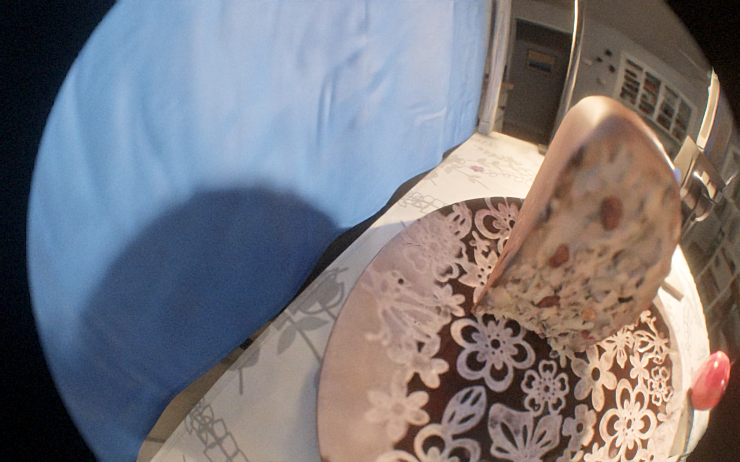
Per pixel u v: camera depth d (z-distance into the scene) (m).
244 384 0.103
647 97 1.042
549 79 2.737
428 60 0.181
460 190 0.262
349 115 0.139
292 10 0.063
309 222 0.156
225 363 0.198
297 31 0.075
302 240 0.151
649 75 0.825
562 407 0.084
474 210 0.195
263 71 0.073
